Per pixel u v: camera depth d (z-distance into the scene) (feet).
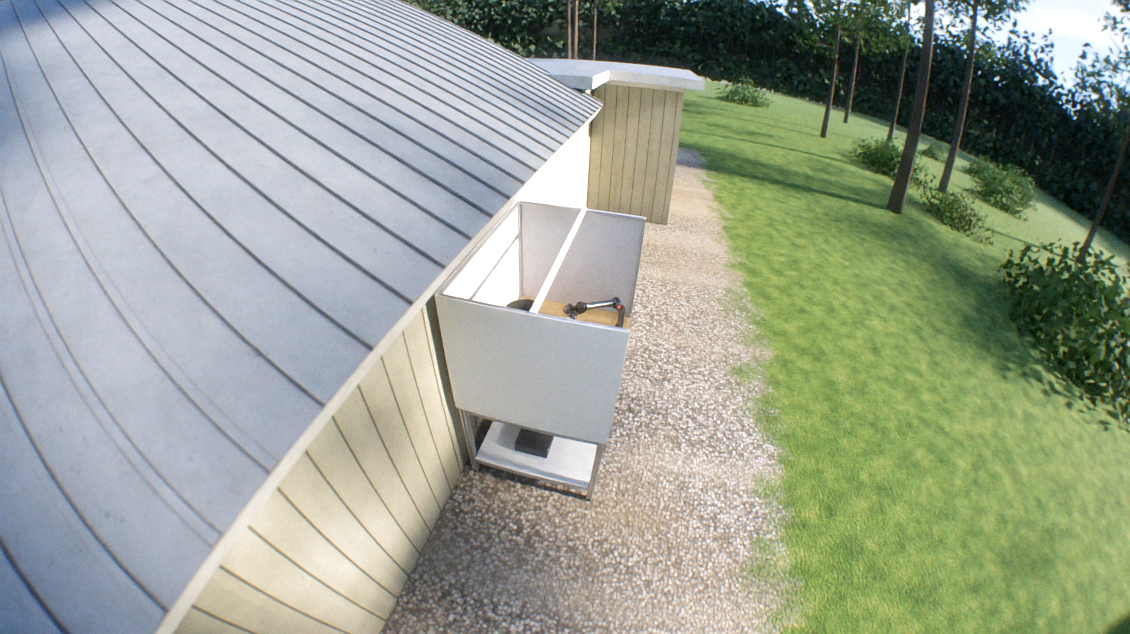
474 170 6.819
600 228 10.434
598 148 22.751
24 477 0.757
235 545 2.778
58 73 2.916
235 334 2.773
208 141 4.046
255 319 2.988
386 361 5.999
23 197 1.779
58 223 2.041
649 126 21.323
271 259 3.461
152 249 2.722
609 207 24.299
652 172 22.527
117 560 0.979
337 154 5.296
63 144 2.493
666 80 18.984
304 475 4.103
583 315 11.404
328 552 4.409
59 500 0.885
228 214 3.579
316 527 4.224
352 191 4.919
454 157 6.843
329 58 7.765
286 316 3.197
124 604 0.803
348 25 10.203
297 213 4.074
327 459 4.586
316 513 4.261
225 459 2.030
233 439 2.132
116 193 2.721
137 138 3.338
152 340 2.180
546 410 7.588
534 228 10.974
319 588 4.061
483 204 6.152
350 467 5.107
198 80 4.895
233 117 4.639
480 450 9.730
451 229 5.332
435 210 5.368
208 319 2.697
